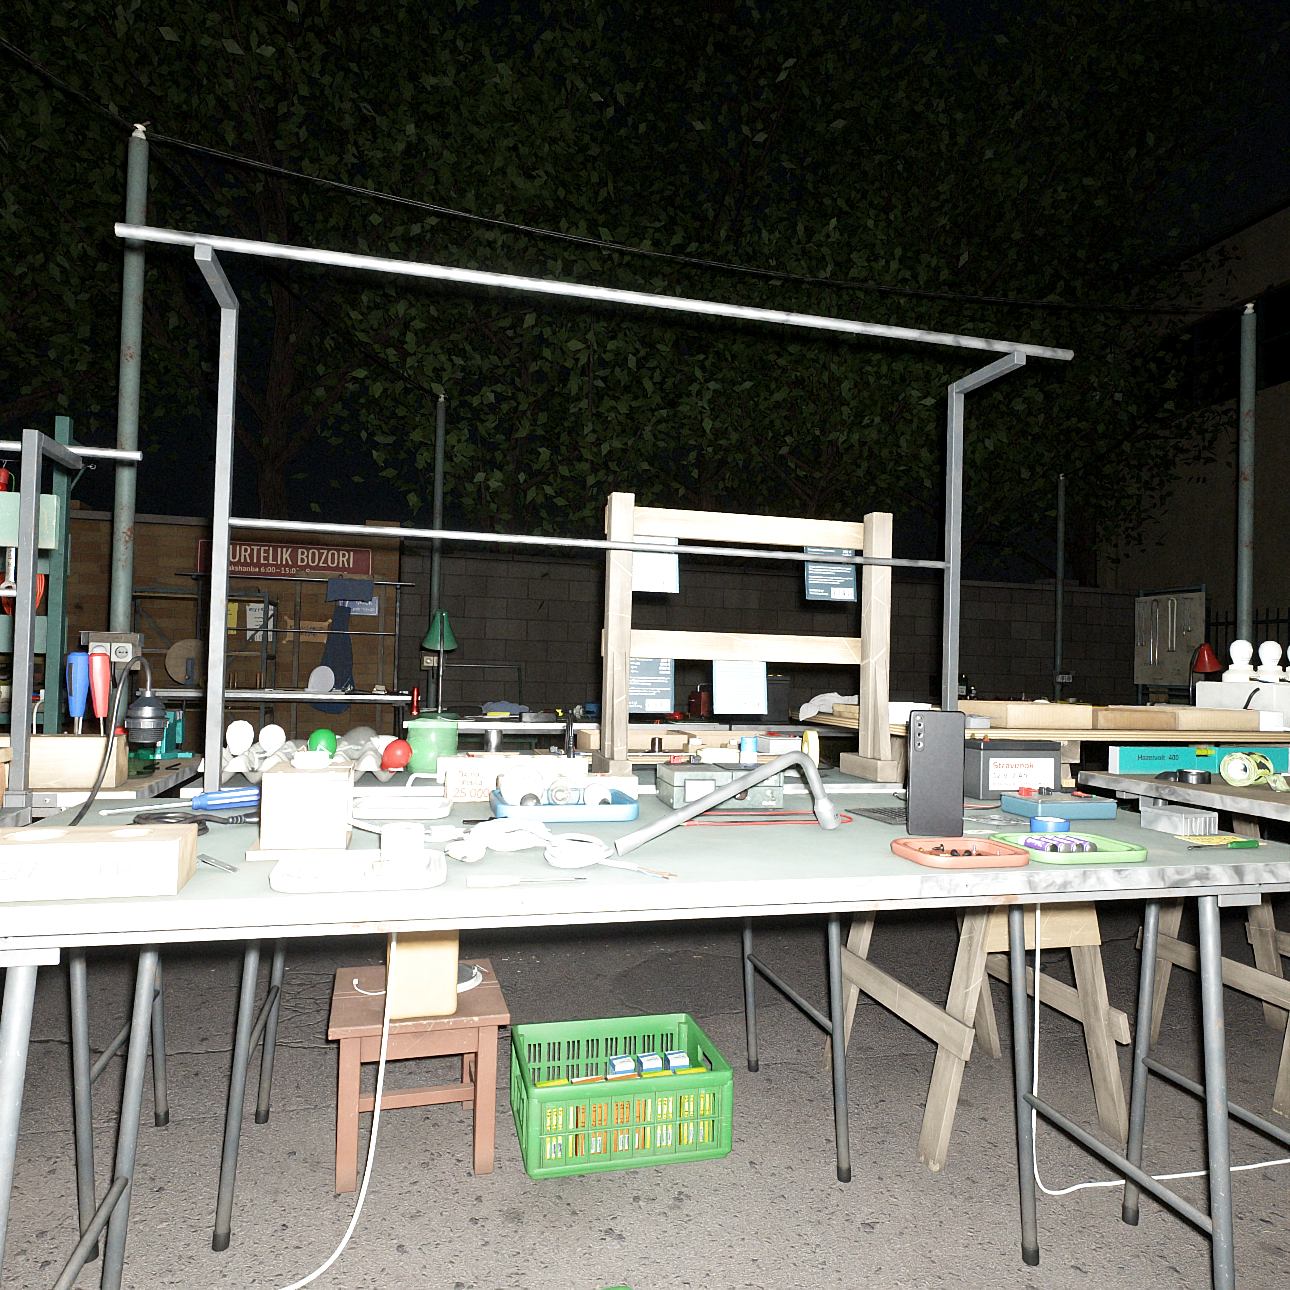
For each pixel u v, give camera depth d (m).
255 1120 1.783
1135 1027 2.347
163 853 0.723
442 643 3.167
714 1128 1.702
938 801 1.083
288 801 0.866
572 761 1.490
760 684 1.660
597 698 8.676
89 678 1.363
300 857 0.827
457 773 1.261
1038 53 10.283
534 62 9.126
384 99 9.055
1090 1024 1.822
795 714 2.175
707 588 8.969
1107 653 10.142
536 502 7.885
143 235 1.084
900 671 9.491
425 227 9.184
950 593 1.529
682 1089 1.680
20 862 0.695
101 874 0.710
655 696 1.615
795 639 1.645
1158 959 2.331
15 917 0.678
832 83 11.320
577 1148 1.672
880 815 1.231
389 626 7.094
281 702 6.889
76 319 8.899
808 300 9.731
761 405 9.318
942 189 9.231
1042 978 1.971
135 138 2.850
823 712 2.143
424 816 1.098
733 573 9.039
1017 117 9.208
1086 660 10.071
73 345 8.872
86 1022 1.373
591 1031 1.932
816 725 3.404
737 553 1.439
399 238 8.550
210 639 1.240
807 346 9.711
